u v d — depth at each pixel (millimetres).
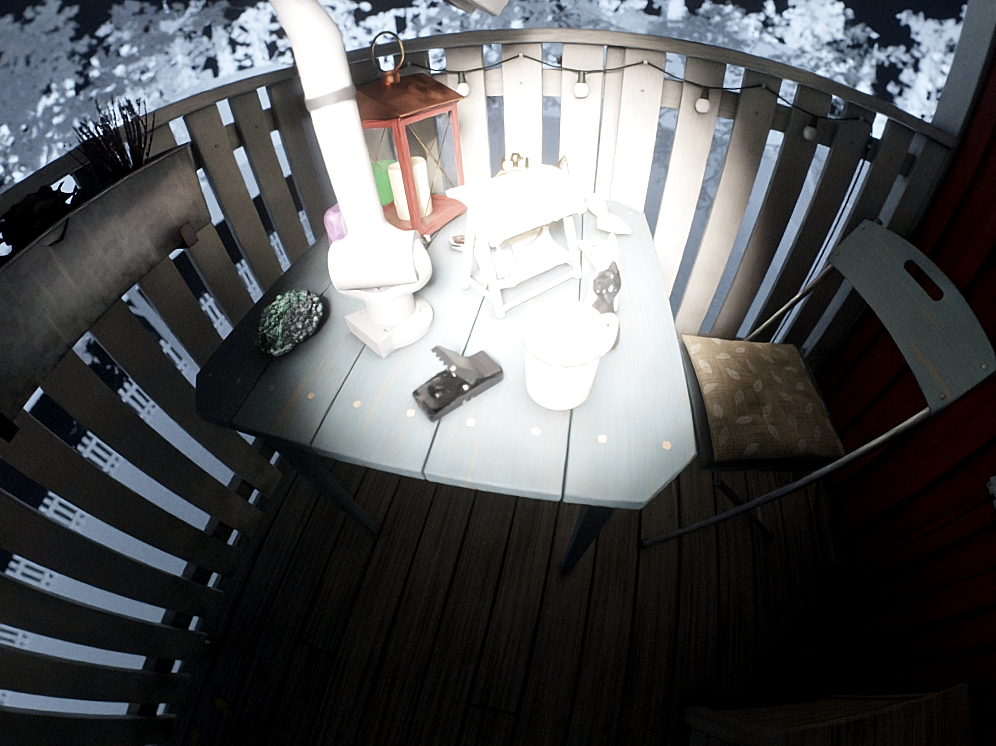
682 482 1040
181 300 622
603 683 676
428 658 735
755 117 634
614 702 639
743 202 799
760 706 562
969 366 292
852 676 539
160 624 529
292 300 452
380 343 435
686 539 916
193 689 576
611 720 608
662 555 893
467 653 744
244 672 648
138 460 534
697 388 725
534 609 820
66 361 373
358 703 638
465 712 647
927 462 556
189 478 673
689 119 691
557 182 460
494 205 412
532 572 889
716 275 984
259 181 772
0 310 182
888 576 590
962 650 280
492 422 383
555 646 751
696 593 807
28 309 220
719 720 453
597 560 901
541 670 711
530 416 387
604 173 870
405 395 411
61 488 353
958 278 493
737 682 622
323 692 654
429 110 512
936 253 574
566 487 331
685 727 568
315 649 726
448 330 483
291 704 611
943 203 513
